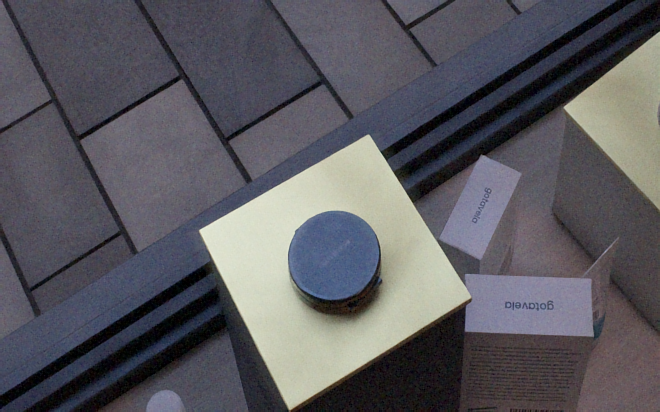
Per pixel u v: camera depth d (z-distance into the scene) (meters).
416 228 0.856
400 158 1.214
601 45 1.297
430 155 1.228
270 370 0.803
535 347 0.943
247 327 0.822
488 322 0.936
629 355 1.122
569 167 1.130
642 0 1.309
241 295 0.835
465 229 1.042
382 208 0.867
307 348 0.810
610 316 1.146
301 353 0.808
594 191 1.109
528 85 1.256
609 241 1.129
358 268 0.821
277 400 0.844
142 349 1.133
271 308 0.828
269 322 0.822
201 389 1.131
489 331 0.931
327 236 0.836
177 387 1.134
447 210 1.223
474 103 1.246
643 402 1.095
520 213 1.215
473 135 1.244
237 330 0.906
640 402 1.095
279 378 0.799
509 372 0.979
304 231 0.840
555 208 1.197
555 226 1.204
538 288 0.949
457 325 0.846
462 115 1.238
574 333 0.926
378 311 0.822
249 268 0.847
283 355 0.808
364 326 0.816
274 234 0.861
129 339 1.121
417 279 0.833
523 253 1.190
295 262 0.827
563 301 0.941
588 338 0.926
